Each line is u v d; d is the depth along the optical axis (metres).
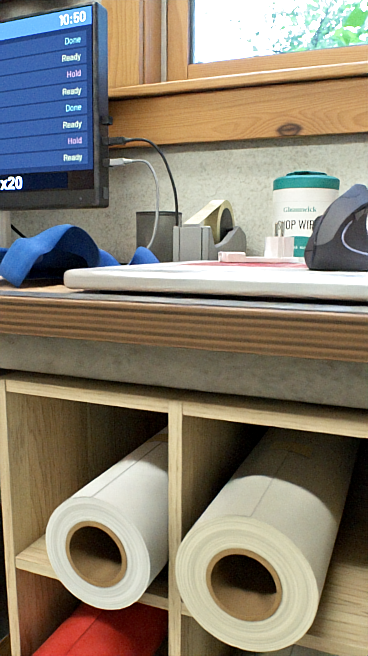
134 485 0.472
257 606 0.413
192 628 0.498
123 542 0.437
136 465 0.508
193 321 0.386
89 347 0.481
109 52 1.072
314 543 0.405
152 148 1.086
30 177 0.964
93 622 0.555
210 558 0.409
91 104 0.900
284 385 0.419
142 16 1.051
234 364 0.432
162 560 0.456
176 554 0.460
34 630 0.568
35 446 0.553
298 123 0.957
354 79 0.912
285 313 0.362
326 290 0.394
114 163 0.916
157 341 0.399
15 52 0.941
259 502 0.416
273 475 0.463
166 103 1.043
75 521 0.452
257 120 0.983
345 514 0.621
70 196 0.940
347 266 0.454
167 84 1.024
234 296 0.465
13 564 0.532
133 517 0.436
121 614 0.575
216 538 0.405
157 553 0.444
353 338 0.347
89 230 1.166
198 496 0.489
